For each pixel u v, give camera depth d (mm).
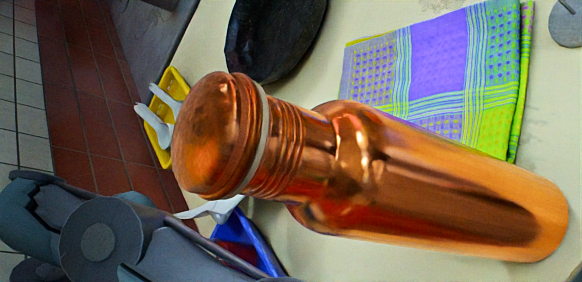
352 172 251
